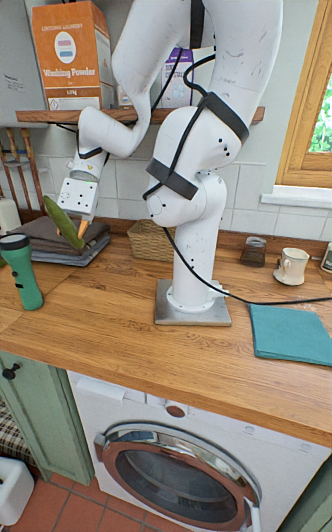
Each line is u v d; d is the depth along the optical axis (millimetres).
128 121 609
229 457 557
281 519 635
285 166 901
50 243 760
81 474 831
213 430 538
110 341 502
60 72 684
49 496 955
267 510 635
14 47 728
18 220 984
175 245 498
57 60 672
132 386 444
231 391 407
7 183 1086
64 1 680
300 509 576
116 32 719
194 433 582
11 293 647
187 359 465
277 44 312
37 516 907
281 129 715
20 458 1016
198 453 540
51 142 941
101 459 726
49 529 879
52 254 787
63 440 735
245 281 714
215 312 569
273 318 558
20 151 879
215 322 541
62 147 937
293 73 651
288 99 679
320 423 364
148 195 433
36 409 703
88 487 978
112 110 600
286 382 423
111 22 712
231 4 283
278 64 651
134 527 884
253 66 318
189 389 409
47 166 987
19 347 497
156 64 415
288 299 637
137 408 586
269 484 575
